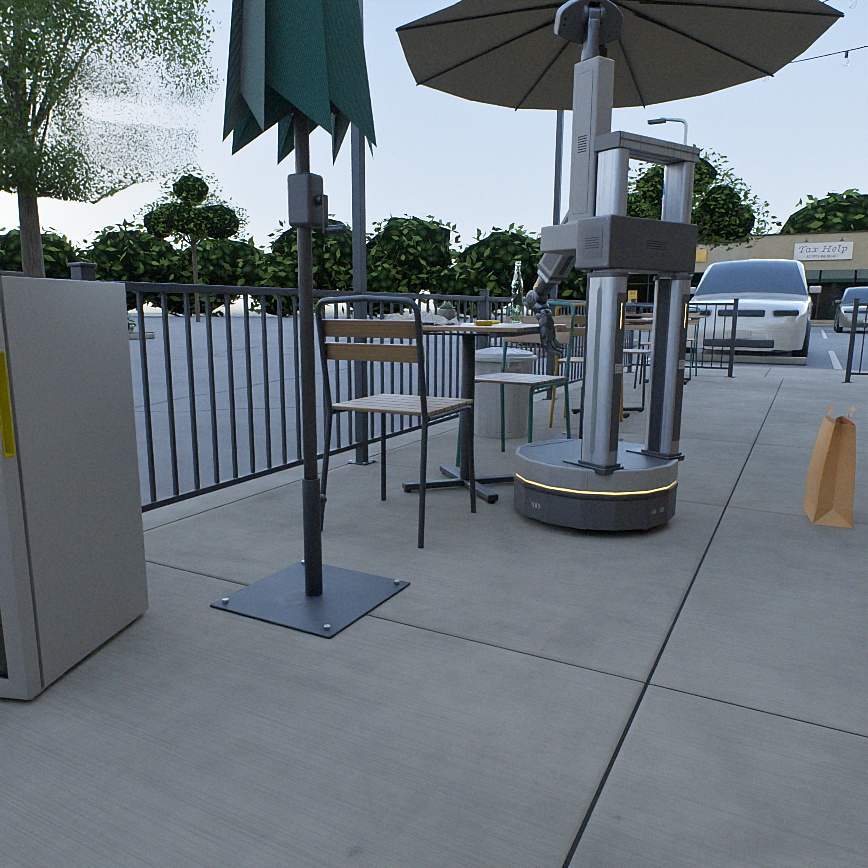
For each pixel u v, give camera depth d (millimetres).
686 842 1080
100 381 1630
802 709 1441
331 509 2851
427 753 1292
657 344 2617
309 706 1442
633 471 2456
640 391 7002
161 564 2247
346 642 1719
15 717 1398
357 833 1094
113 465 1691
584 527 2495
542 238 2551
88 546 1607
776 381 8060
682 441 4362
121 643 1708
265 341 2962
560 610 1908
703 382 7906
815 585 2091
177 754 1285
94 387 1609
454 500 2995
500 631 1782
